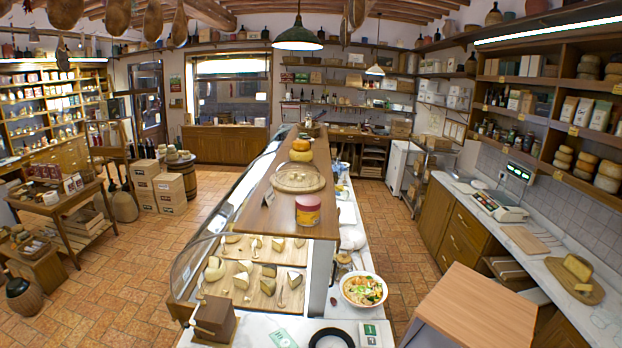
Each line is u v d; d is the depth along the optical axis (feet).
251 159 16.020
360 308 3.006
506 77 5.396
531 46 4.223
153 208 10.045
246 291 3.449
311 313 2.843
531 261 3.580
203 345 2.247
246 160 16.064
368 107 14.491
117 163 10.813
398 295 6.607
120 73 15.095
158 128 15.780
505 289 2.831
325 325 2.653
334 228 2.469
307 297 3.486
